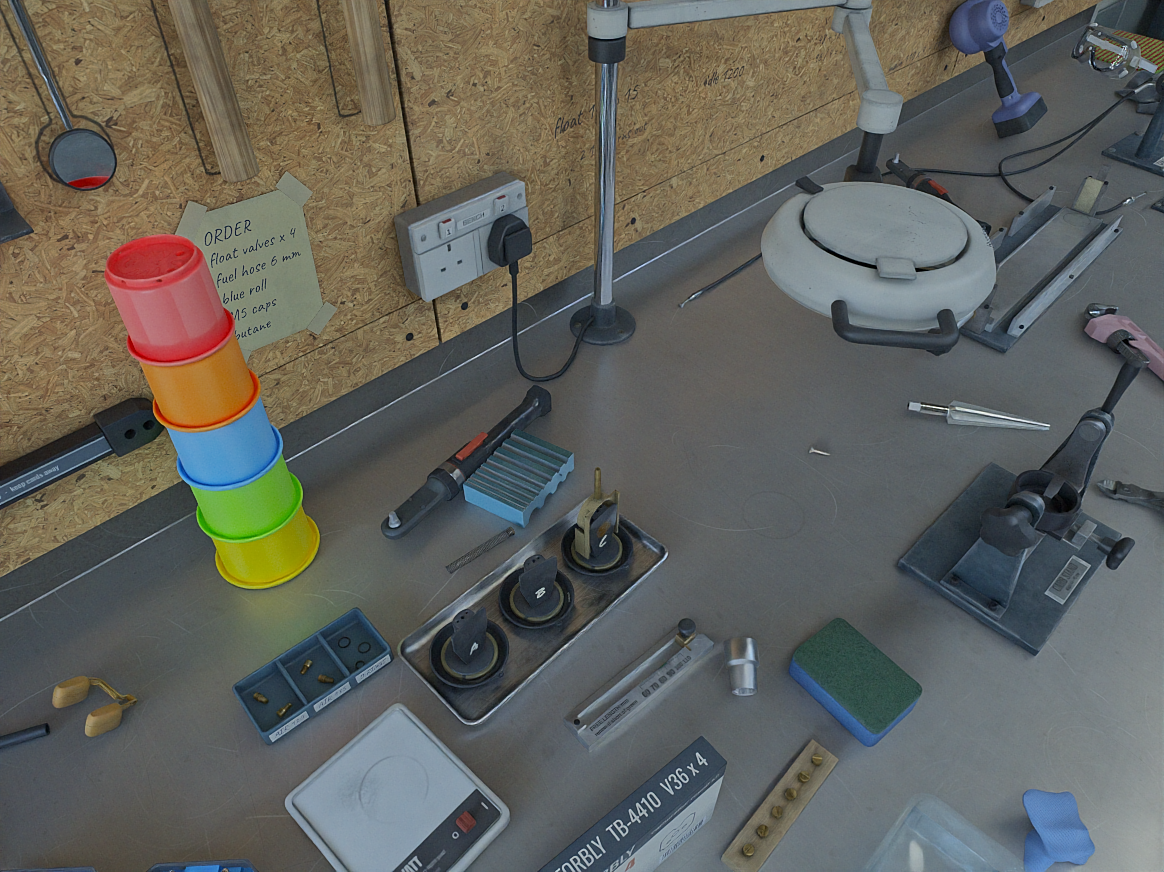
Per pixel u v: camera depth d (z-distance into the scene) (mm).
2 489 660
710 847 615
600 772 657
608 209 959
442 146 820
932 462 908
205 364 617
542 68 858
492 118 846
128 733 680
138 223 649
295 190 729
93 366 683
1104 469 899
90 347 673
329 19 673
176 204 663
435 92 781
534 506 844
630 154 1028
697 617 763
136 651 736
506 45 810
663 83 1002
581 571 783
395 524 808
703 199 1193
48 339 646
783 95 1199
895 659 730
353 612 747
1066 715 690
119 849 612
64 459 685
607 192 943
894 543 825
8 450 668
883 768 658
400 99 767
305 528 801
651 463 907
